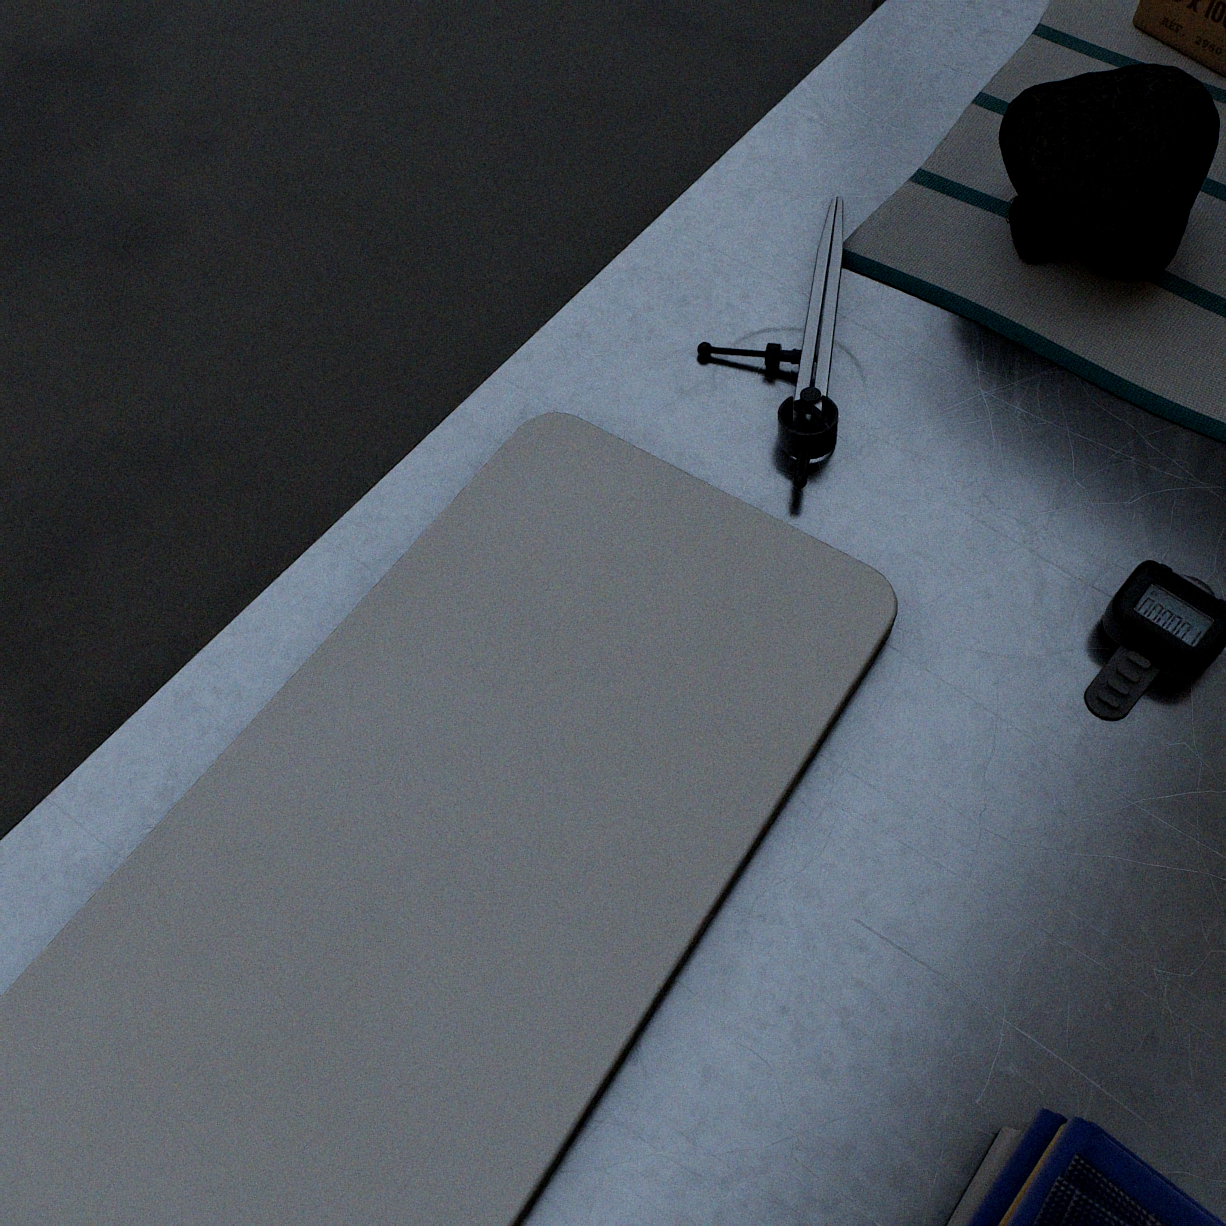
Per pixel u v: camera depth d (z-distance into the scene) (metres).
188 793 0.385
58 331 1.702
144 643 1.422
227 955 0.357
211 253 1.782
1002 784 0.394
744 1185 0.332
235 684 0.419
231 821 0.379
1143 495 0.456
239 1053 0.342
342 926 0.361
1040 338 0.499
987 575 0.438
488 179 1.860
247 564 1.480
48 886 0.381
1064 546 0.444
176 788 0.399
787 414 0.473
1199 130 0.460
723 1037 0.353
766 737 0.391
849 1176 0.332
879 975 0.361
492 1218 0.318
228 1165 0.326
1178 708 0.407
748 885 0.377
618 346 0.502
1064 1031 0.352
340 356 1.665
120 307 1.725
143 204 1.844
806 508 0.455
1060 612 0.429
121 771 0.402
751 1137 0.338
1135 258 0.479
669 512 0.441
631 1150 0.337
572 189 1.844
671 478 0.449
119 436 1.595
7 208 1.846
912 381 0.489
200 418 1.609
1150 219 0.471
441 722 0.397
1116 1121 0.338
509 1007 0.347
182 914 0.364
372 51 2.044
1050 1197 0.277
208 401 1.625
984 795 0.392
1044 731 0.404
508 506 0.444
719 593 0.422
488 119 1.939
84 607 1.451
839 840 0.385
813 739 0.391
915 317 0.508
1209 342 0.496
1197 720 0.405
